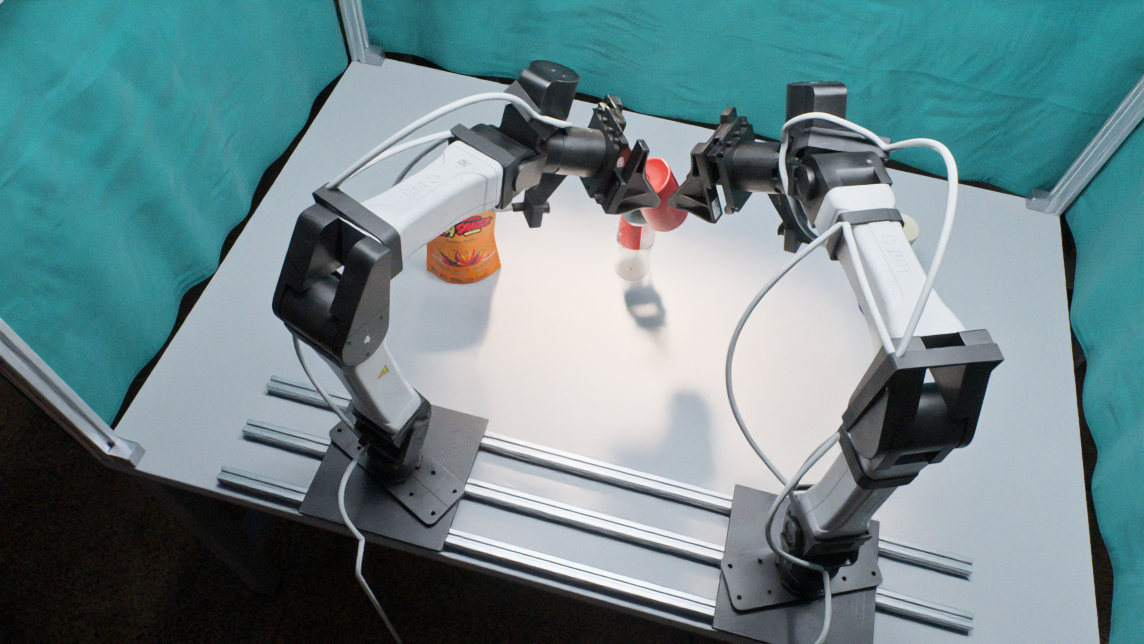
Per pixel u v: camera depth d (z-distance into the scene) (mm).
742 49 1362
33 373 910
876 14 1239
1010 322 1290
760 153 889
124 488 1801
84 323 1026
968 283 1329
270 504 1066
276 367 1178
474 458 1088
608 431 1149
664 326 1252
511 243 1326
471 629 1675
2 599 1660
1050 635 1024
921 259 1352
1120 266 1193
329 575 1720
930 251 1362
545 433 1142
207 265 1243
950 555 1054
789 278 1316
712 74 1414
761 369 1218
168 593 1683
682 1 1308
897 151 1460
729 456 1137
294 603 1685
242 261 1279
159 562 1717
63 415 966
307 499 1045
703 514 1088
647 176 1025
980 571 1065
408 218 740
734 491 1081
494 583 1728
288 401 1149
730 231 1364
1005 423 1189
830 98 815
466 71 1540
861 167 784
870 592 1016
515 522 1069
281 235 1311
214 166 1211
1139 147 1247
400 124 1463
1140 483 1037
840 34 1282
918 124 1399
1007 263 1356
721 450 1142
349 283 699
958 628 1017
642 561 1049
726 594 1005
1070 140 1332
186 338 1197
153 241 1131
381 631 1663
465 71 1540
